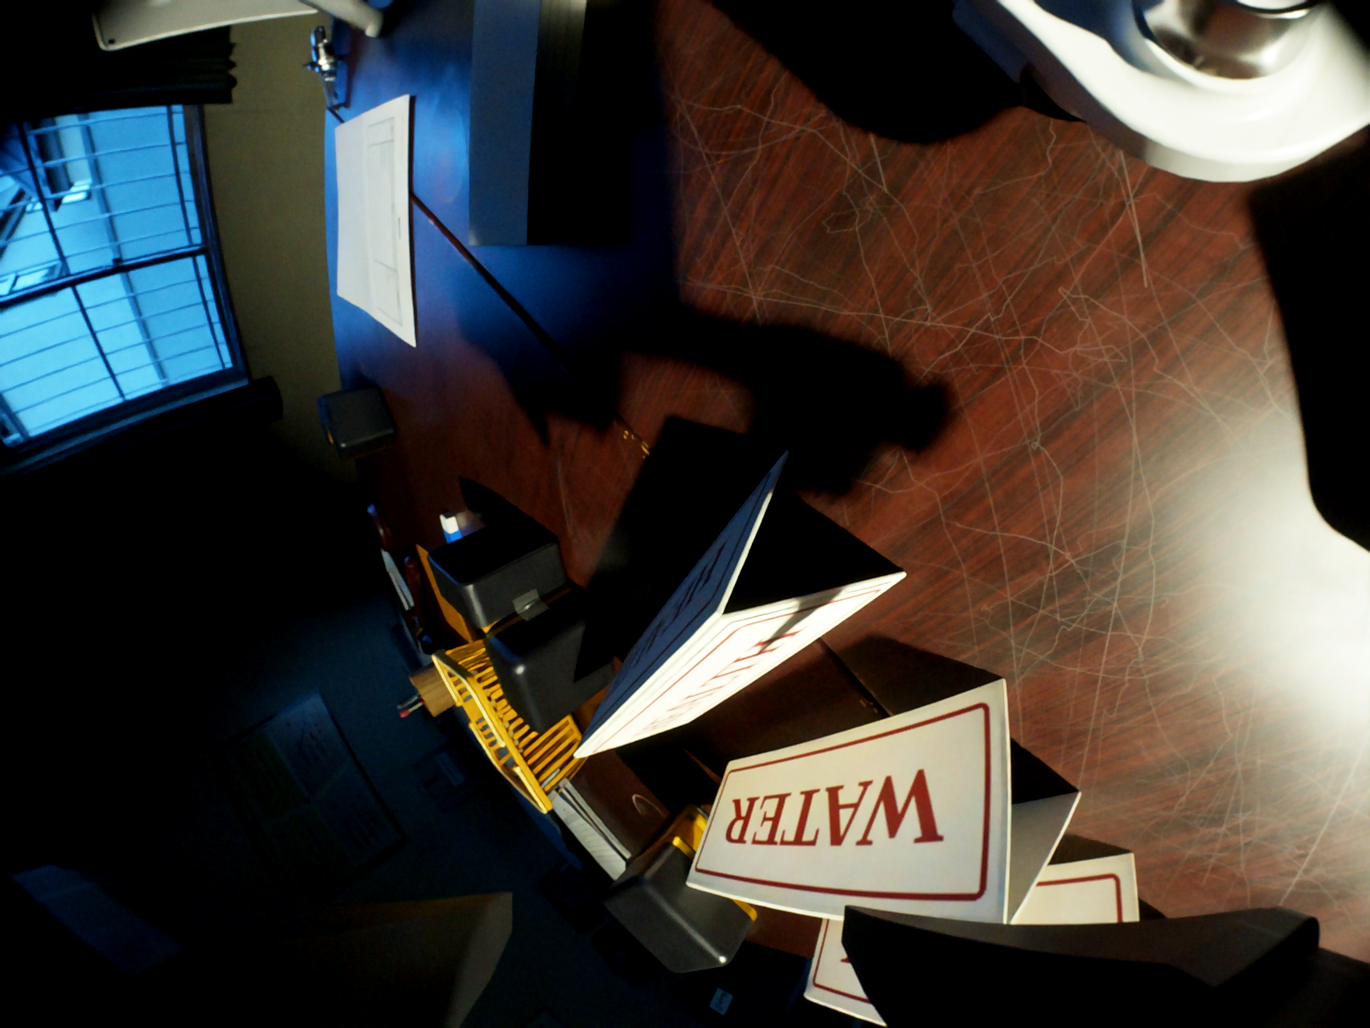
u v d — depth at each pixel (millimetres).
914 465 129
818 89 94
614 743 230
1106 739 116
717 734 267
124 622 1731
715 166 124
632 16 110
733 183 124
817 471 151
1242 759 85
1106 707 113
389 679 2575
